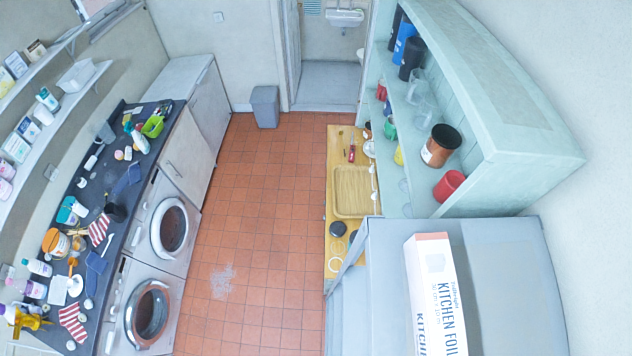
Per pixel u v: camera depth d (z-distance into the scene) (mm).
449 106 688
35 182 928
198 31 1975
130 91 1719
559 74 296
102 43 1319
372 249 335
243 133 2663
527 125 277
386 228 352
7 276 680
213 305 1678
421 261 275
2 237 693
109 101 1499
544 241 323
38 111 837
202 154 2035
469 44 406
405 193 892
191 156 1845
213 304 1682
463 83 324
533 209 374
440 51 381
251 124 2740
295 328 1598
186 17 1845
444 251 280
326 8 2809
